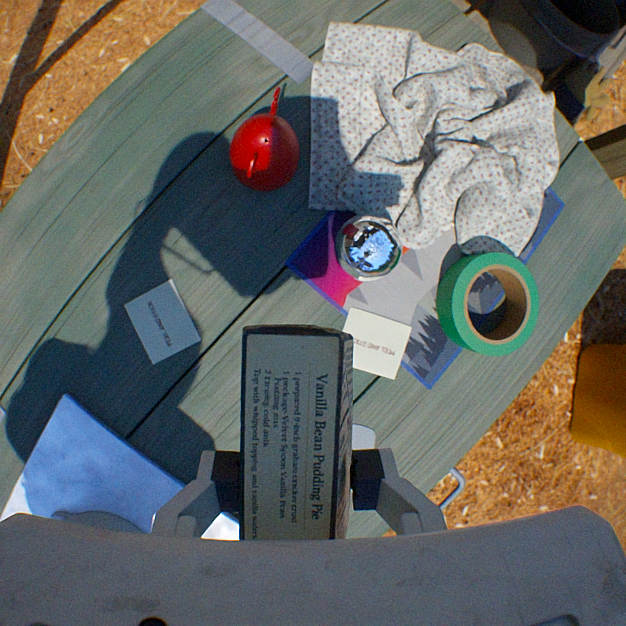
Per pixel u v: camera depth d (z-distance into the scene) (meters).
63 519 0.453
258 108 0.461
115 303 0.463
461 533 0.113
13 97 0.948
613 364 0.997
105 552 0.104
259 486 0.143
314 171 0.466
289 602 0.095
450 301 0.449
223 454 0.156
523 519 0.115
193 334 0.472
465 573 0.100
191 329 0.472
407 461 0.505
